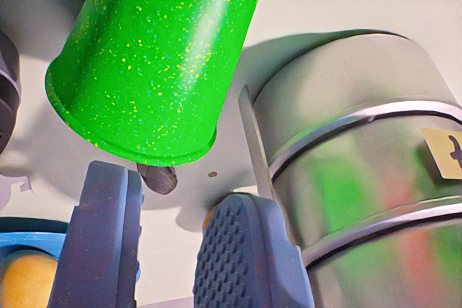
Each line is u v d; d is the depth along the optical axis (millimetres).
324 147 243
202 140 219
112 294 78
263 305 91
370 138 235
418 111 347
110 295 78
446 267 199
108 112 190
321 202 234
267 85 287
